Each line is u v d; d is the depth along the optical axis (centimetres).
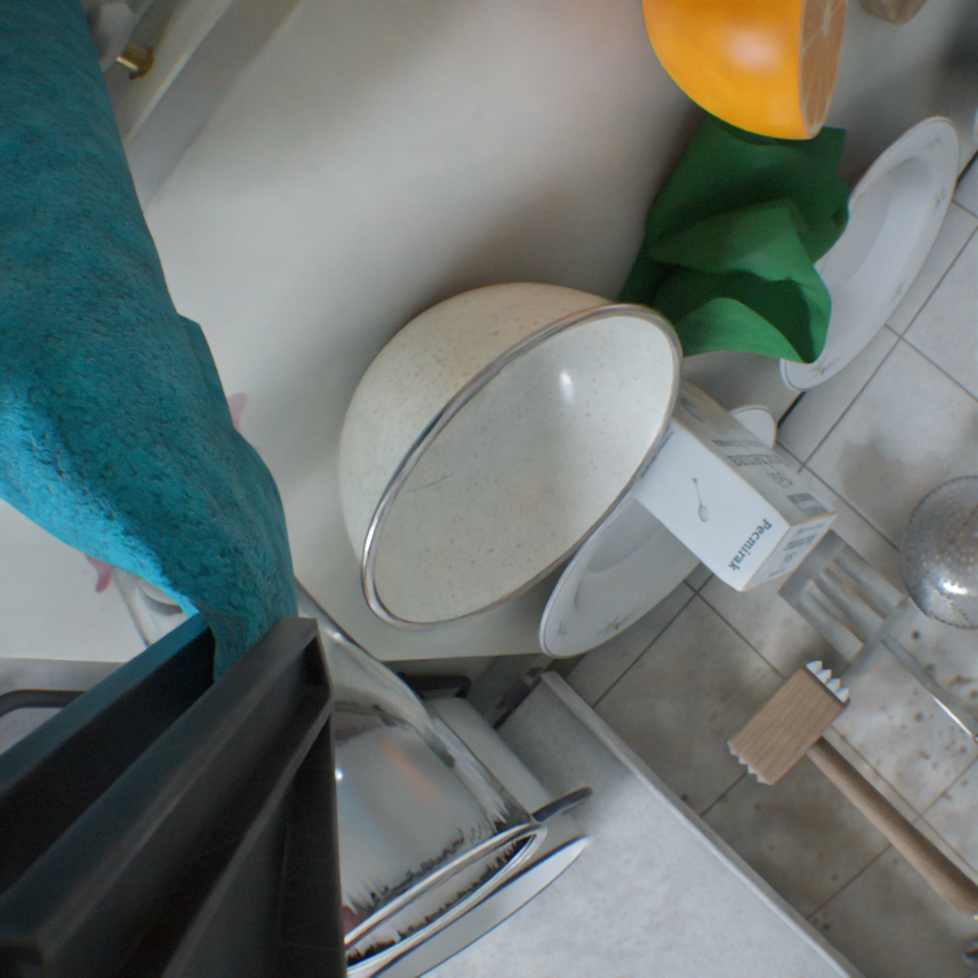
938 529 55.7
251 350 27.3
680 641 73.3
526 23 24.7
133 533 9.6
